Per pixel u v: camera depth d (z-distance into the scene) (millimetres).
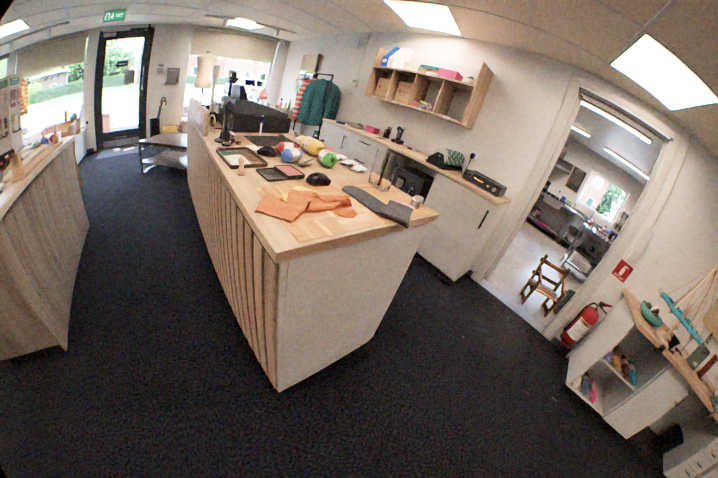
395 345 1419
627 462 630
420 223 821
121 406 562
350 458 799
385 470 777
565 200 4789
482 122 1893
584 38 738
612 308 1328
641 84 677
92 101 1831
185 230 1680
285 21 2427
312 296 647
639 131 1524
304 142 1060
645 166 2255
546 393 1275
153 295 1113
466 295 2056
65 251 761
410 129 2462
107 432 425
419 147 2442
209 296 1286
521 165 1749
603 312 1392
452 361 1408
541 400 1219
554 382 1371
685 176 695
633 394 821
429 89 2159
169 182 2208
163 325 1002
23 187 312
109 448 376
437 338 1550
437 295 1948
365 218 675
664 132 753
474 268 2289
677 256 842
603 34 578
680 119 563
